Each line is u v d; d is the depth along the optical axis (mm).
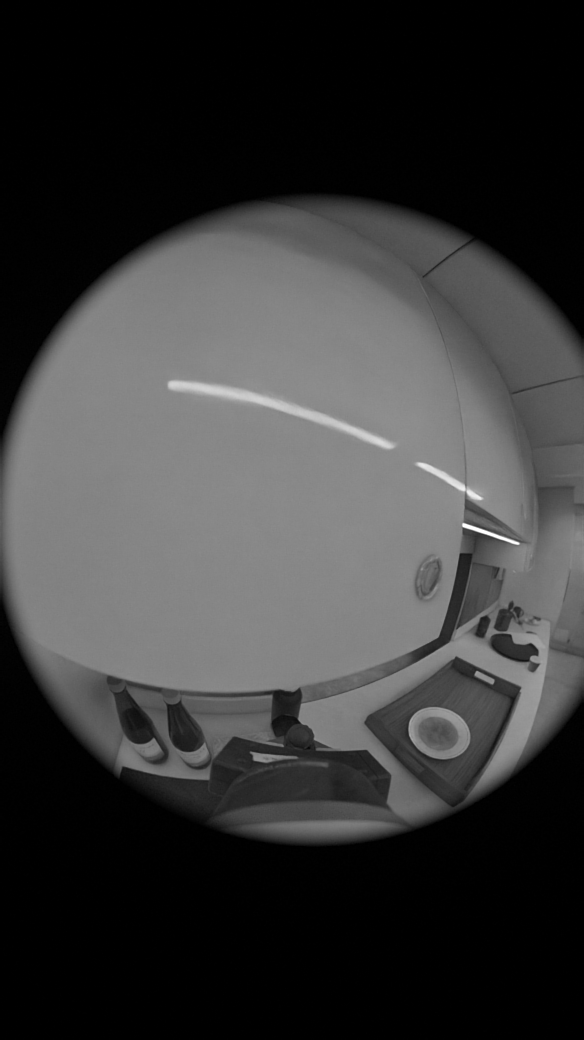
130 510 53
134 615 53
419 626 124
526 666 409
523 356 235
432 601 128
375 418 97
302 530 82
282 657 80
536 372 249
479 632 816
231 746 82
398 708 410
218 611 69
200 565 66
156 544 58
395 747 248
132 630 52
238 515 71
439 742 234
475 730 228
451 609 890
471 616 919
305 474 82
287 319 73
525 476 380
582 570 966
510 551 636
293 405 78
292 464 79
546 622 719
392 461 102
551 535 874
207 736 246
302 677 85
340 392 88
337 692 512
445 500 128
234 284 57
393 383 104
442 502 126
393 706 406
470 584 840
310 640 86
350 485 91
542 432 476
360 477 93
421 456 114
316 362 81
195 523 65
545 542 926
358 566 95
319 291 79
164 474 59
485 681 420
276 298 68
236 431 69
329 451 86
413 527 112
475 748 166
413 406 112
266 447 75
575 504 866
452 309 206
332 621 90
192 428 62
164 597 59
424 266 147
